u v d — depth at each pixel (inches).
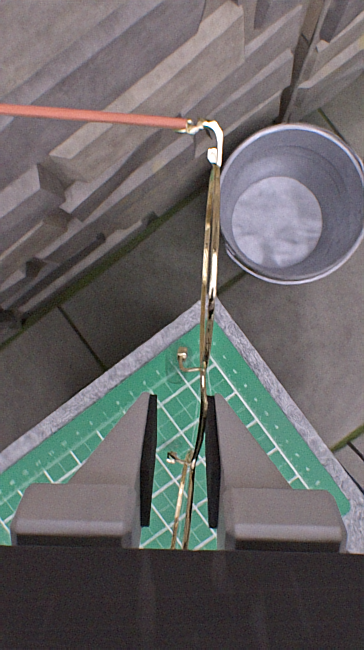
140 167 35.20
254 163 43.69
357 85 48.05
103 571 2.88
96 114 4.71
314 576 2.88
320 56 34.94
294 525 3.37
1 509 16.37
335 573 2.91
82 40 18.55
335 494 15.77
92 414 16.07
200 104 30.22
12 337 51.16
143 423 4.89
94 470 4.12
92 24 16.95
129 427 4.81
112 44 18.99
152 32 19.89
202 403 5.07
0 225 25.59
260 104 39.26
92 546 3.37
